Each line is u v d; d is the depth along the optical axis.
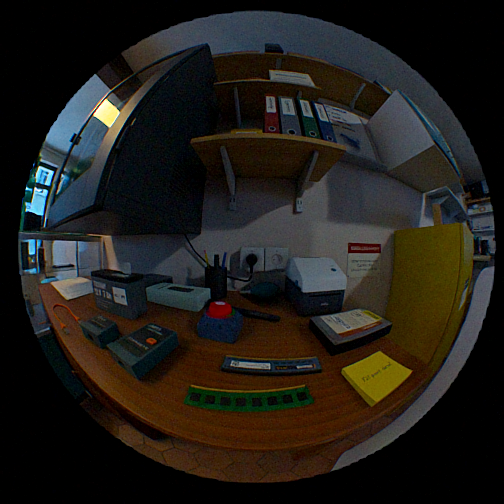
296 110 0.322
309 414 0.069
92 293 0.250
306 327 0.262
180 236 0.547
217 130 0.547
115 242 0.549
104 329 0.117
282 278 0.544
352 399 0.071
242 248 0.509
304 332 0.243
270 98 0.318
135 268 0.548
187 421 0.052
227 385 0.117
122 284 0.211
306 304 0.310
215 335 0.214
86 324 0.099
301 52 0.308
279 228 0.545
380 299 0.541
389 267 0.541
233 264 0.545
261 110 0.469
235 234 0.546
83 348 0.064
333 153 0.323
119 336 0.146
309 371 0.133
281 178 0.545
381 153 0.511
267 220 0.545
